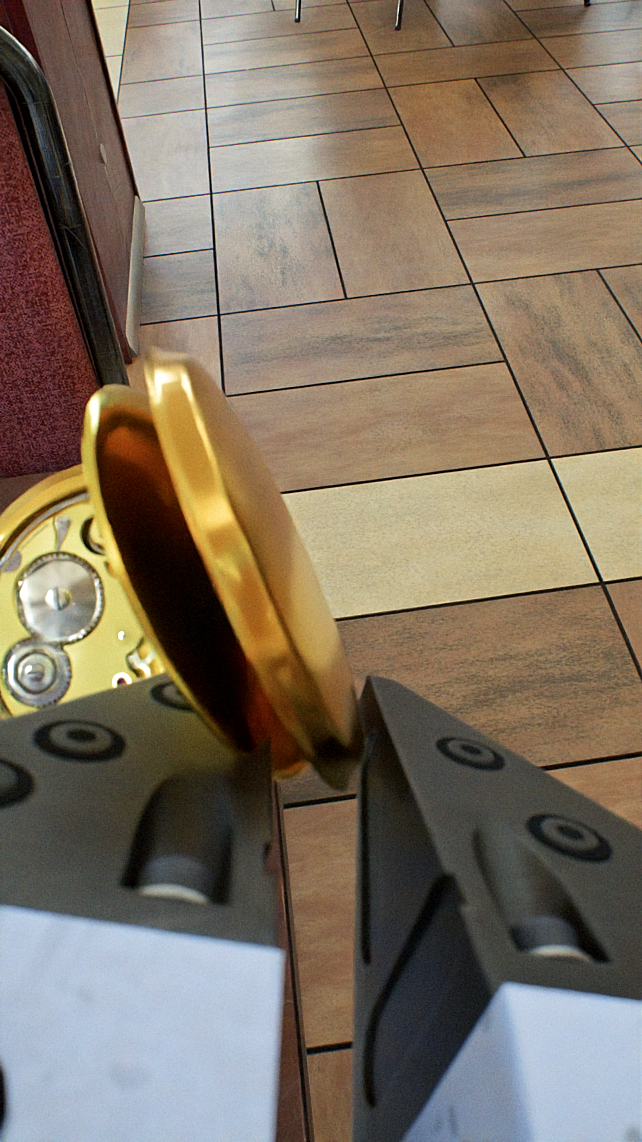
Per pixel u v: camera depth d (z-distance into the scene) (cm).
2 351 72.0
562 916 6.5
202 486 7.0
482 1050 5.1
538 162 225.0
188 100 267.5
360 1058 7.7
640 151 226.0
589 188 214.2
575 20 294.6
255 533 7.3
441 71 270.4
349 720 8.4
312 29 303.8
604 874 7.0
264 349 177.4
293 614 7.4
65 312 71.3
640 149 226.8
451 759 8.9
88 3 182.4
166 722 8.1
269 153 238.3
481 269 192.3
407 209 212.4
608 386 162.8
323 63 281.1
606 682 120.5
